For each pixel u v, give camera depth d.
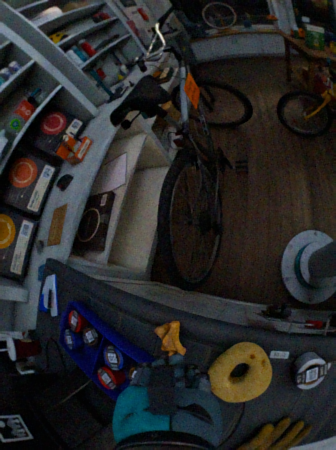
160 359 0.149
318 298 0.713
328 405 0.092
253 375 0.174
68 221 0.658
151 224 1.344
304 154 1.017
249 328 0.241
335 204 0.821
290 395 0.148
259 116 1.305
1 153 0.481
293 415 0.122
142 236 1.348
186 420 0.055
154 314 0.310
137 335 0.311
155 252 1.368
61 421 0.172
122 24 0.789
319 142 0.961
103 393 0.275
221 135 1.433
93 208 0.981
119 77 1.105
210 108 1.105
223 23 1.351
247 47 1.511
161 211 0.587
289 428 0.108
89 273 0.780
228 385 0.185
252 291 0.969
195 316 0.288
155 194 1.420
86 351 0.348
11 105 0.566
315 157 0.963
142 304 0.330
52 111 0.784
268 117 1.257
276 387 0.168
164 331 0.277
